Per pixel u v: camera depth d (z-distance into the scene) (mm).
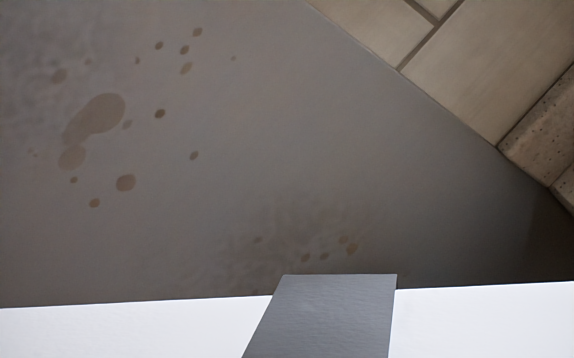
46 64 580
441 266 779
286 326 80
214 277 704
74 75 589
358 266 747
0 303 652
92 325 88
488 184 752
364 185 710
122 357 81
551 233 805
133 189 644
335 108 668
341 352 74
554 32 702
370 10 640
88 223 645
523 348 80
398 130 696
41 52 575
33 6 559
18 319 90
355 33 645
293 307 85
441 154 721
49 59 579
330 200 706
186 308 91
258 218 692
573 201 747
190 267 692
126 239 662
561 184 758
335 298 87
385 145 699
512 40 693
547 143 737
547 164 748
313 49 639
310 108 661
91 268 663
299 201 697
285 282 93
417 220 745
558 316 85
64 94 593
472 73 695
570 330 83
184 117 630
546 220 795
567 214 800
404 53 666
